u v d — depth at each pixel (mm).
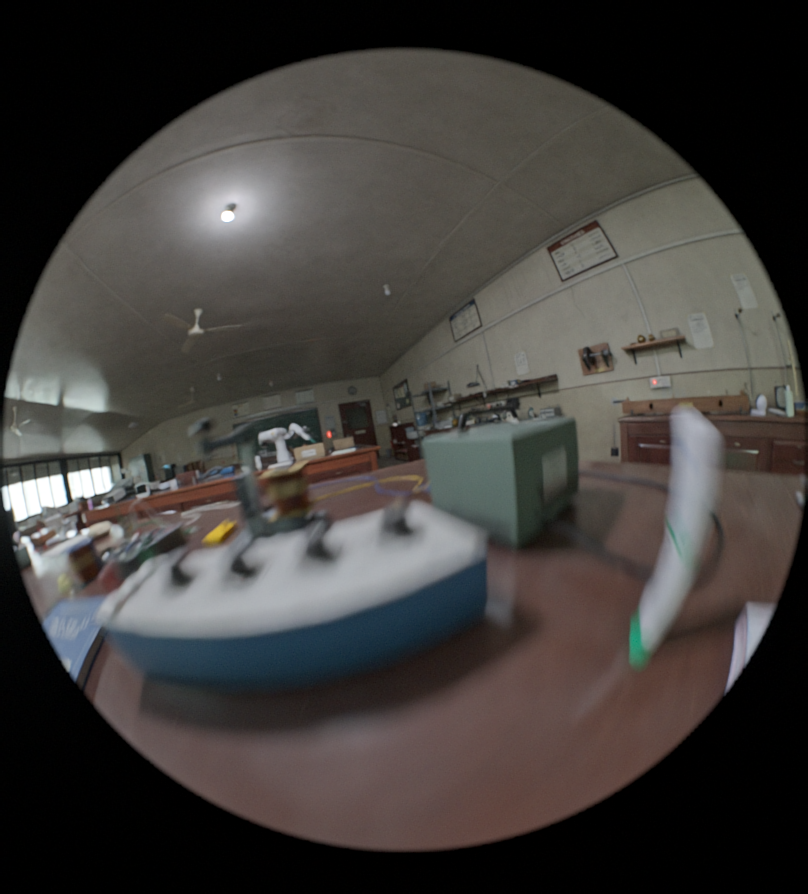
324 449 2046
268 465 2165
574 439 259
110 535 287
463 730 51
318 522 349
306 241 1459
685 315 655
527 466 200
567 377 2107
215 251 1065
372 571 121
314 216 1171
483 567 128
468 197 1131
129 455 4456
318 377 6603
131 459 4232
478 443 225
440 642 120
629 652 52
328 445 7597
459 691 78
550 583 146
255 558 143
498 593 155
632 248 805
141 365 1949
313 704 71
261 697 67
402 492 506
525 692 64
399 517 155
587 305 1575
